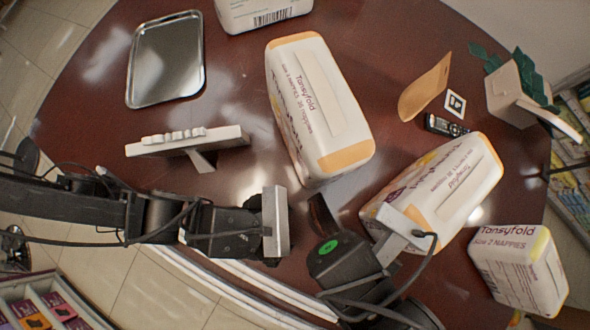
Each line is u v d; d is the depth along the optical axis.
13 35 1.710
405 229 0.267
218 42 0.655
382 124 0.612
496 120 0.625
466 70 0.657
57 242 0.173
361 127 0.351
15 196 0.149
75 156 0.589
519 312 1.128
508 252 0.387
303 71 0.367
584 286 1.194
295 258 0.550
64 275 1.254
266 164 0.590
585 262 1.248
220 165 0.588
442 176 0.344
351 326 0.204
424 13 0.699
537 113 0.409
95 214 0.221
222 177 0.583
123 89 0.628
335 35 0.663
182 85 0.627
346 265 0.209
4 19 1.812
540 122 0.471
